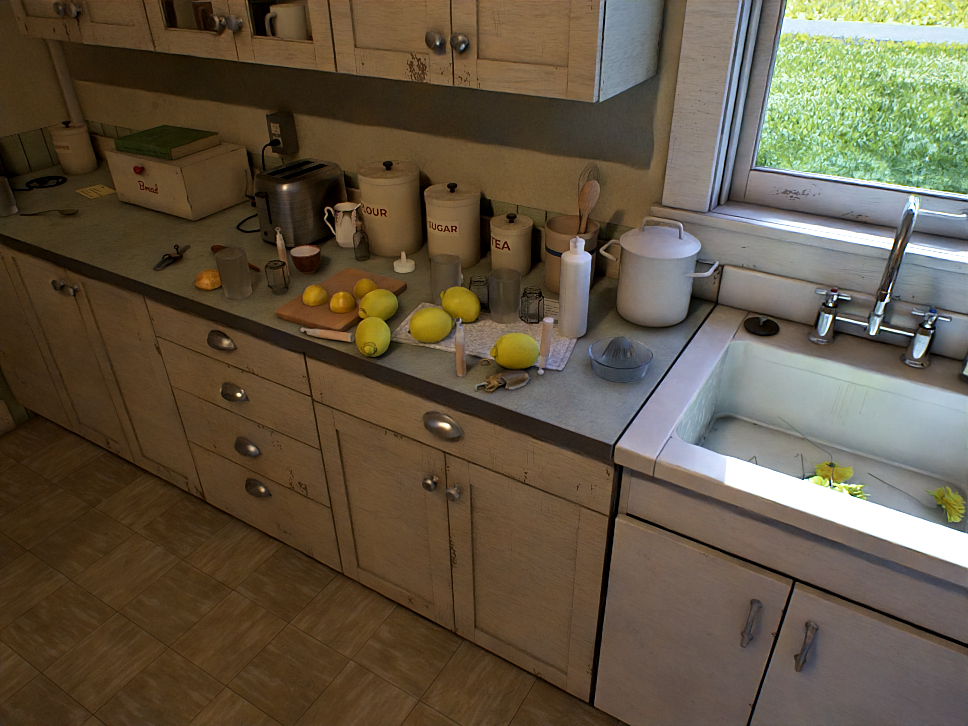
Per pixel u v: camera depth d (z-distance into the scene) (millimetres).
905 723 1226
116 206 2292
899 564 1112
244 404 1890
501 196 1881
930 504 1390
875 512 1095
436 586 1812
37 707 1821
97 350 2201
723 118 1499
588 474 1347
